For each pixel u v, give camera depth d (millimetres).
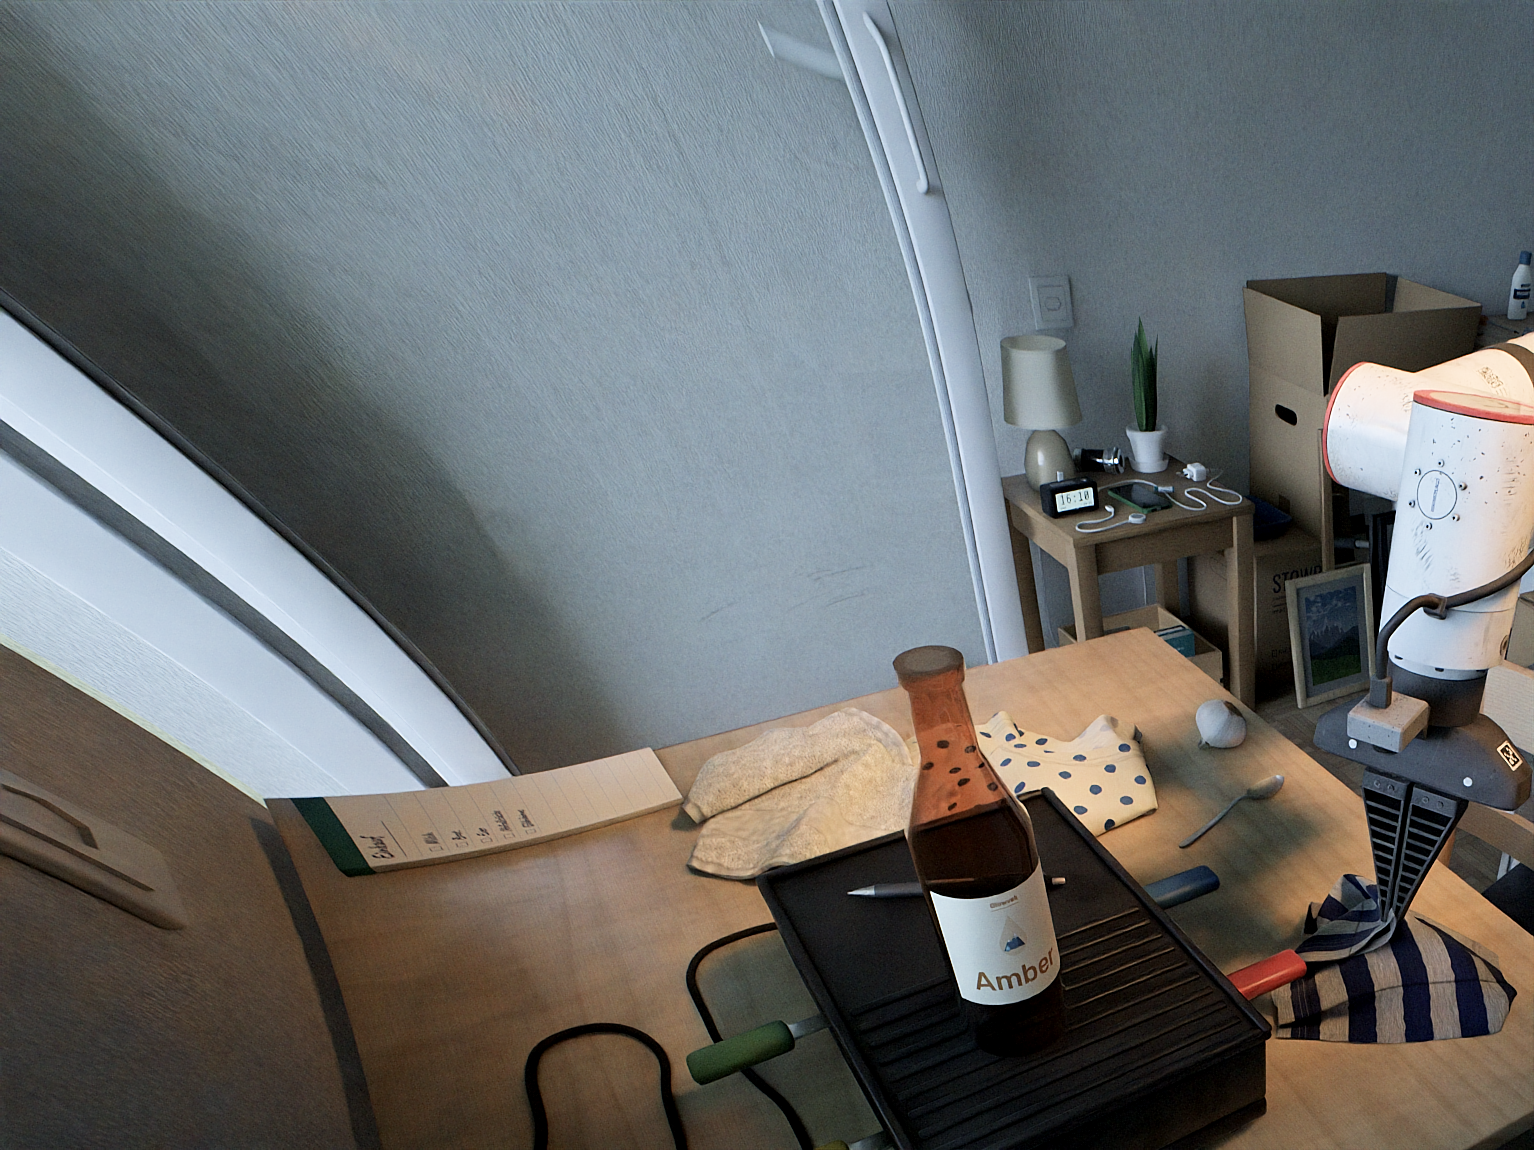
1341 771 2393
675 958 770
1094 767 930
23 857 643
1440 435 539
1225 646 2656
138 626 1678
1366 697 608
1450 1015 770
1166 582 2555
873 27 1628
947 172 1909
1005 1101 574
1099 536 2018
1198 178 2132
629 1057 700
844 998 623
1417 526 571
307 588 1656
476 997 729
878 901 686
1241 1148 683
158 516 1632
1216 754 1016
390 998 724
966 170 1921
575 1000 733
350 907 783
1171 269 2196
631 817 884
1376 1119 708
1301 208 2281
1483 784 654
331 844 819
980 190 1944
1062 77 1943
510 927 781
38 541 1628
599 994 739
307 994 738
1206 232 2195
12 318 1518
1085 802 907
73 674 1732
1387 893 744
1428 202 2445
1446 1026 767
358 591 1683
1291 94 2160
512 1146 644
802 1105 683
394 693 1743
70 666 1727
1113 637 1173
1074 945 666
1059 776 911
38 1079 537
